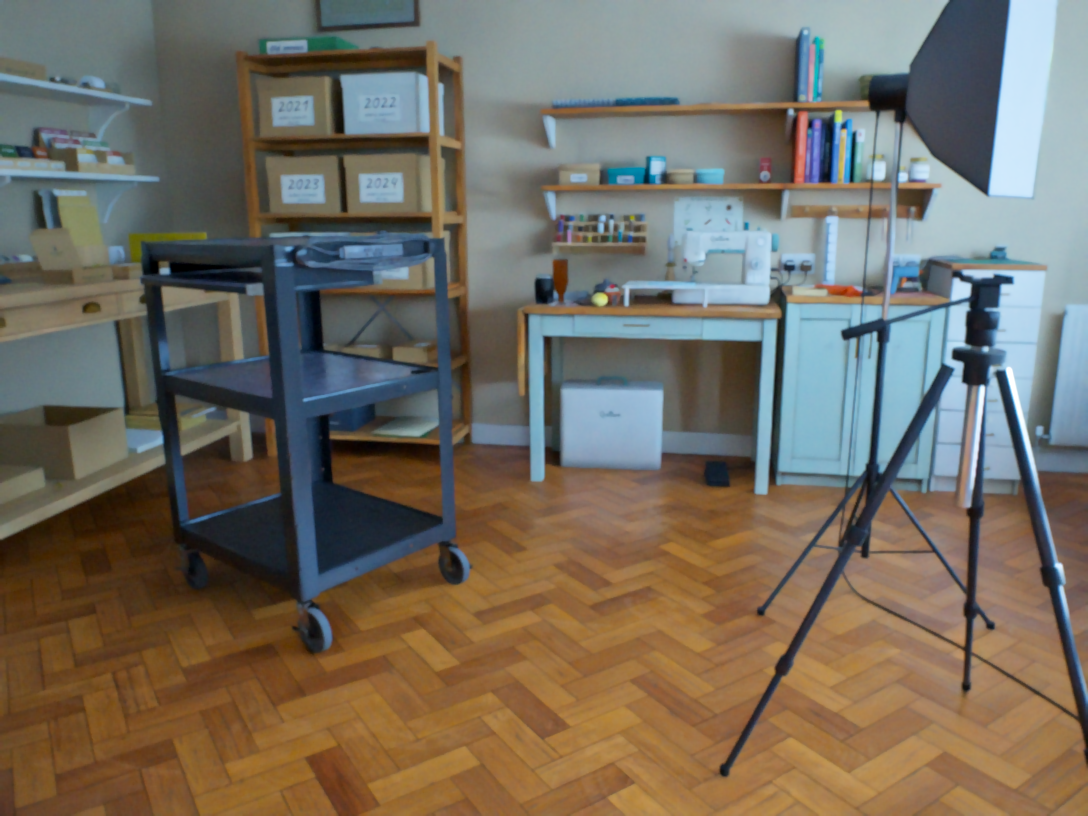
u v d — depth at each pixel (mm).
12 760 1744
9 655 2166
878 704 1941
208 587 2575
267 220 3814
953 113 1938
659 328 3336
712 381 3874
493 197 3883
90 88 3389
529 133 3787
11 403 3292
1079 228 3434
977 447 1599
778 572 2661
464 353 4027
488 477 3629
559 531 3015
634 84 3653
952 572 2315
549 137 3694
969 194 3489
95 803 1618
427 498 3367
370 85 3496
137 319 3860
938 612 2384
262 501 2767
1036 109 2146
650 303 3498
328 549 2370
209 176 4134
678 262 3785
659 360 3901
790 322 3329
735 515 3161
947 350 3268
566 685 2034
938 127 1985
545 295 3469
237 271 2481
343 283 2185
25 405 3361
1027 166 2161
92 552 2836
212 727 1866
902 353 3279
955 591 2514
